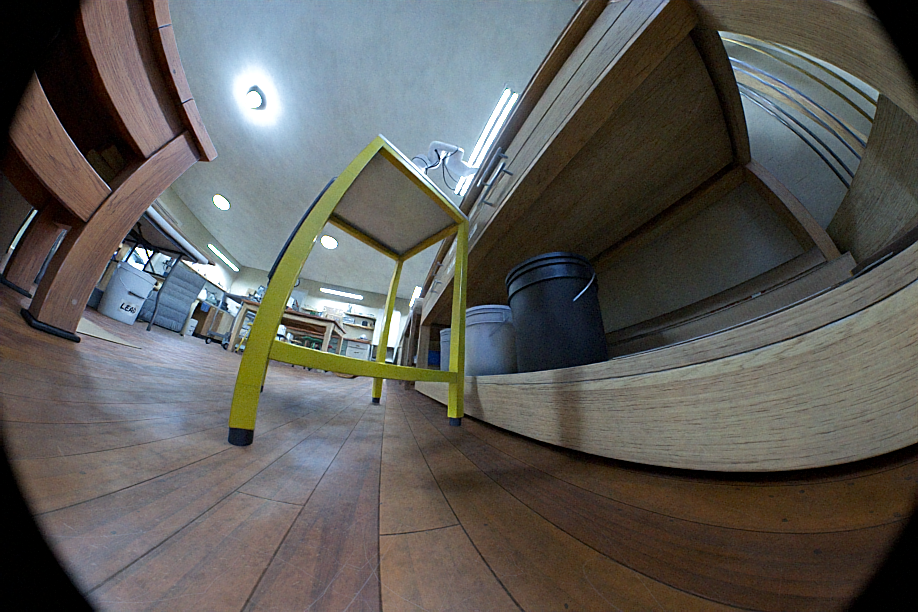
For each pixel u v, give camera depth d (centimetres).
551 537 6.3
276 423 18.3
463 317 50.9
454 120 148.4
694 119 19.0
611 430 14.0
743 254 26.8
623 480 10.4
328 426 24.5
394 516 8.2
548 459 18.4
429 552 5.5
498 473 16.0
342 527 6.0
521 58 92.4
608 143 31.4
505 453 21.8
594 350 29.9
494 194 57.1
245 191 172.0
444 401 63.7
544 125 34.7
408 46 82.0
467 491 12.6
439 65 99.5
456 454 21.6
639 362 13.7
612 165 36.3
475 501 11.0
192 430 6.6
